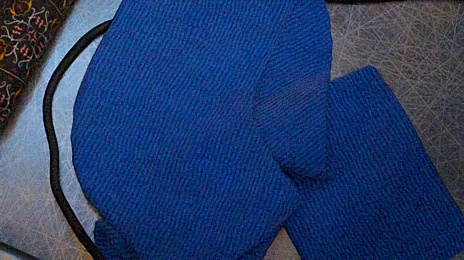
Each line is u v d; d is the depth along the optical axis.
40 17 0.688
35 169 0.679
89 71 0.696
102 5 0.715
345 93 0.687
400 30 0.712
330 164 0.675
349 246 0.662
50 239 0.665
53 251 0.662
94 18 0.712
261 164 0.657
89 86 0.693
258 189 0.652
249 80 0.692
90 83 0.693
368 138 0.685
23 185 0.675
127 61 0.698
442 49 0.708
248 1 0.707
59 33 0.708
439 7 0.717
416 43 0.709
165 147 0.676
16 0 0.688
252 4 0.707
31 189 0.675
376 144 0.683
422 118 0.692
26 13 0.685
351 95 0.687
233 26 0.703
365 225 0.667
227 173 0.662
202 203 0.661
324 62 0.700
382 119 0.689
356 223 0.667
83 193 0.674
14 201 0.672
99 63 0.698
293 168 0.665
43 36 0.688
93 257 0.641
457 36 0.711
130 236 0.654
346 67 0.703
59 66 0.696
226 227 0.650
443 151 0.685
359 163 0.679
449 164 0.683
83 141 0.681
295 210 0.654
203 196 0.662
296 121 0.669
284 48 0.703
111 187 0.671
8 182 0.676
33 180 0.676
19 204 0.671
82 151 0.679
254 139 0.664
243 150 0.663
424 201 0.672
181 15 0.703
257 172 0.656
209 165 0.665
